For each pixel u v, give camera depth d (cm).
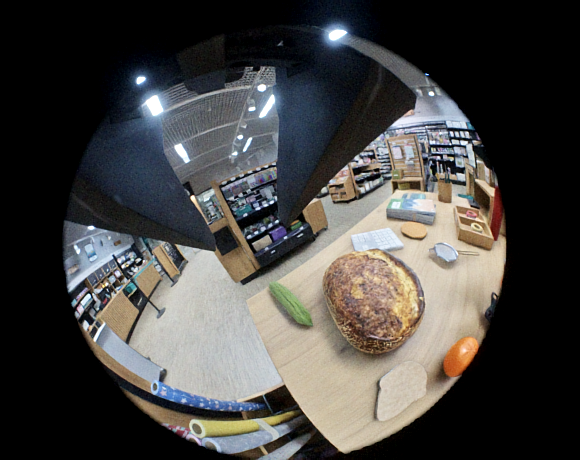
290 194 5.5
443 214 27.7
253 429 6.6
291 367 16.3
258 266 174.0
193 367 70.7
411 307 10.9
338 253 39.6
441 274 15.4
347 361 14.0
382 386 7.1
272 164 158.6
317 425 5.4
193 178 554.5
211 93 117.5
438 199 35.8
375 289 15.1
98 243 168.6
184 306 170.2
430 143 160.7
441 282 14.2
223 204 135.7
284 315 27.5
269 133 464.8
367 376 10.2
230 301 150.5
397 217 41.2
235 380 60.2
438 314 10.5
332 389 10.6
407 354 9.5
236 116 250.5
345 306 16.6
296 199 5.1
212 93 119.6
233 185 151.2
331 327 20.9
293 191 5.1
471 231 11.3
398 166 163.5
